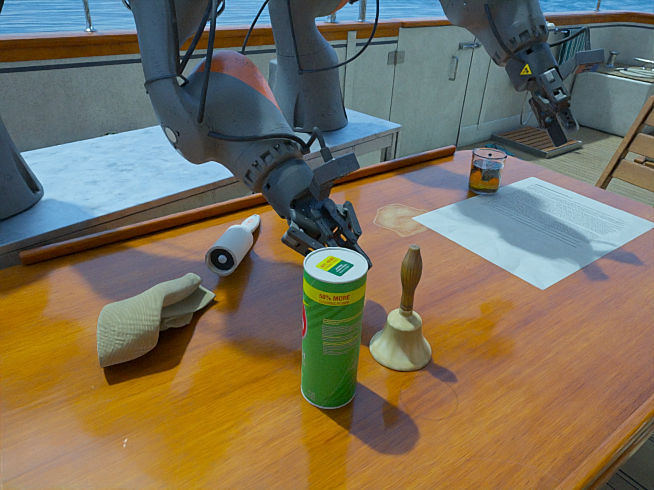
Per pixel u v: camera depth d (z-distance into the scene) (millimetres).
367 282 798
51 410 554
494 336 697
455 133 3597
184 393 583
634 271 864
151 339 606
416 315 639
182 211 1020
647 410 564
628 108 3970
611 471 525
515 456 529
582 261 884
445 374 629
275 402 578
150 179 1041
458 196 1105
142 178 1043
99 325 596
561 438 552
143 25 626
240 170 665
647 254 917
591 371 645
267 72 2481
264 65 2455
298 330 690
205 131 639
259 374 615
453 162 1290
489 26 839
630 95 3933
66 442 519
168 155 1164
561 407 590
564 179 1221
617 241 955
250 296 752
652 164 2617
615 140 3999
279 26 1264
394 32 2853
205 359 633
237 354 644
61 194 961
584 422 573
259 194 1017
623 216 1052
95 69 2012
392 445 534
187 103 629
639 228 1007
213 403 573
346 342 526
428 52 3088
